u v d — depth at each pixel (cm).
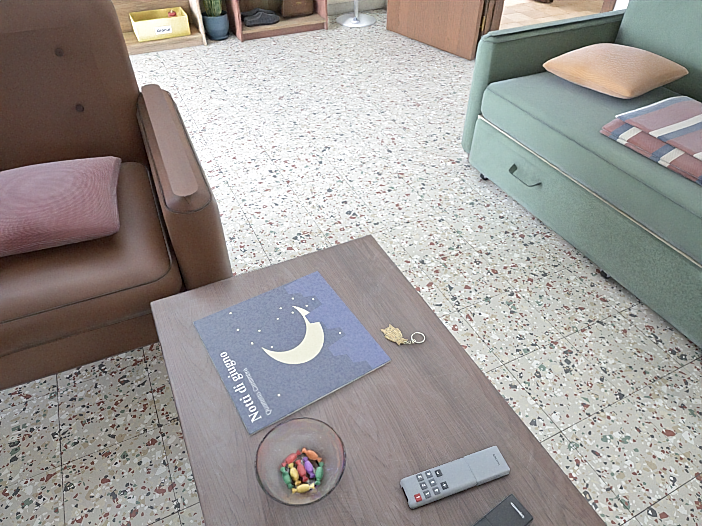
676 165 152.5
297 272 121.5
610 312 170.2
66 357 127.1
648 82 183.1
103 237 126.6
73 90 146.5
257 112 281.0
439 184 228.1
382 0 428.3
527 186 200.3
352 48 358.8
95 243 124.7
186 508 121.1
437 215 210.4
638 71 184.0
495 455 85.4
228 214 209.6
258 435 89.7
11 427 136.5
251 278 119.8
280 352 102.8
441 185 227.5
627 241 164.7
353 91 303.4
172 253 130.9
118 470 127.9
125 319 124.2
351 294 116.2
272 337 105.7
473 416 92.9
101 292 116.4
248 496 81.7
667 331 164.2
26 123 145.8
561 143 177.2
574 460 131.0
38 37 136.9
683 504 122.9
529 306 171.9
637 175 155.4
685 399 145.0
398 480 83.9
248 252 191.6
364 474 84.6
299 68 329.9
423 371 100.3
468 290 177.4
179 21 345.3
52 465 128.7
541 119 184.1
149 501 122.2
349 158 244.5
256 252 191.7
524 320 167.1
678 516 120.8
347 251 127.5
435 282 180.3
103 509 120.7
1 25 132.7
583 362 154.5
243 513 79.7
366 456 86.9
